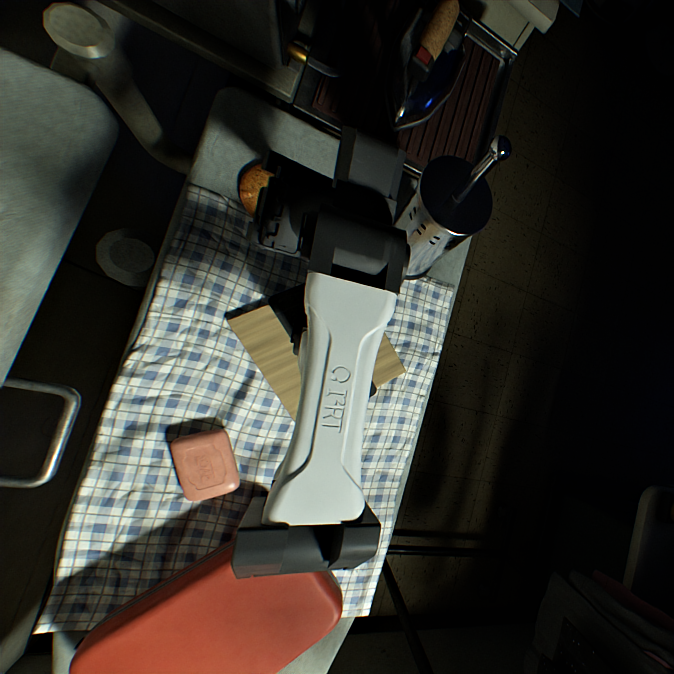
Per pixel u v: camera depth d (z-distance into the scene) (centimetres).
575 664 84.4
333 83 62.4
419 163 69.6
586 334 201.6
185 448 50.7
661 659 84.9
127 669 44.5
